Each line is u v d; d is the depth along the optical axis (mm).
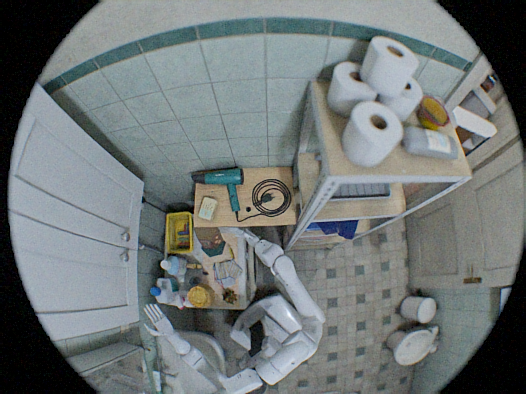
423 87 540
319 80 572
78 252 457
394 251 2153
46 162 351
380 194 908
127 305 661
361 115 415
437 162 491
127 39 367
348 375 1743
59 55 316
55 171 387
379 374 1712
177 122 725
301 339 700
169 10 325
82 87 460
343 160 491
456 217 1381
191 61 482
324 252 2176
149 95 575
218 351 1168
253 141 881
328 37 426
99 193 589
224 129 794
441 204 1594
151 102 607
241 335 1603
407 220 2188
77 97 490
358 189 916
